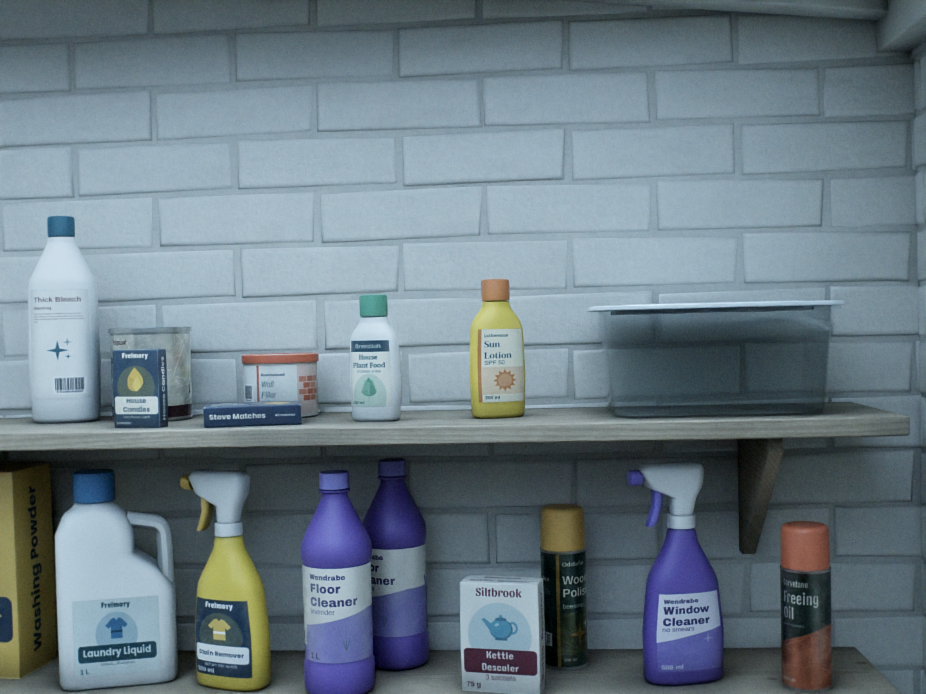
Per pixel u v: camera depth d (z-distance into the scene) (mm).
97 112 1486
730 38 1429
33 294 1378
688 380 1443
